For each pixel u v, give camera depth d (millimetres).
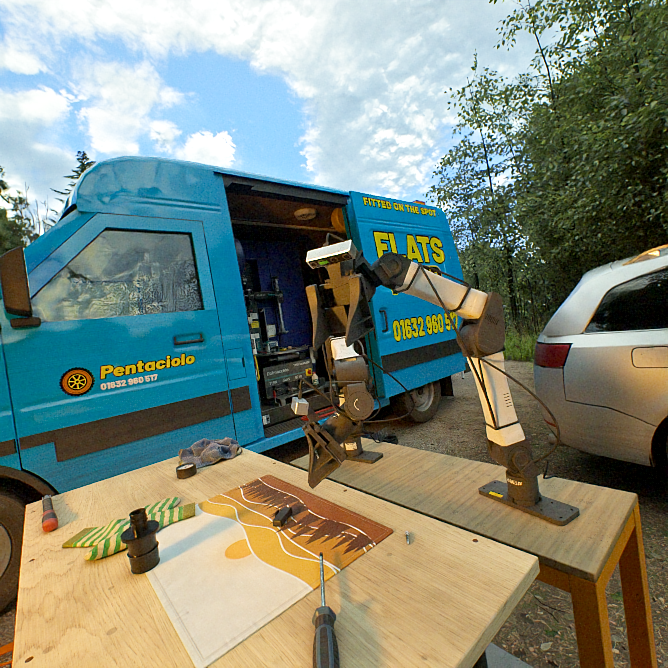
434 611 450
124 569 633
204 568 601
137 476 1118
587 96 6738
